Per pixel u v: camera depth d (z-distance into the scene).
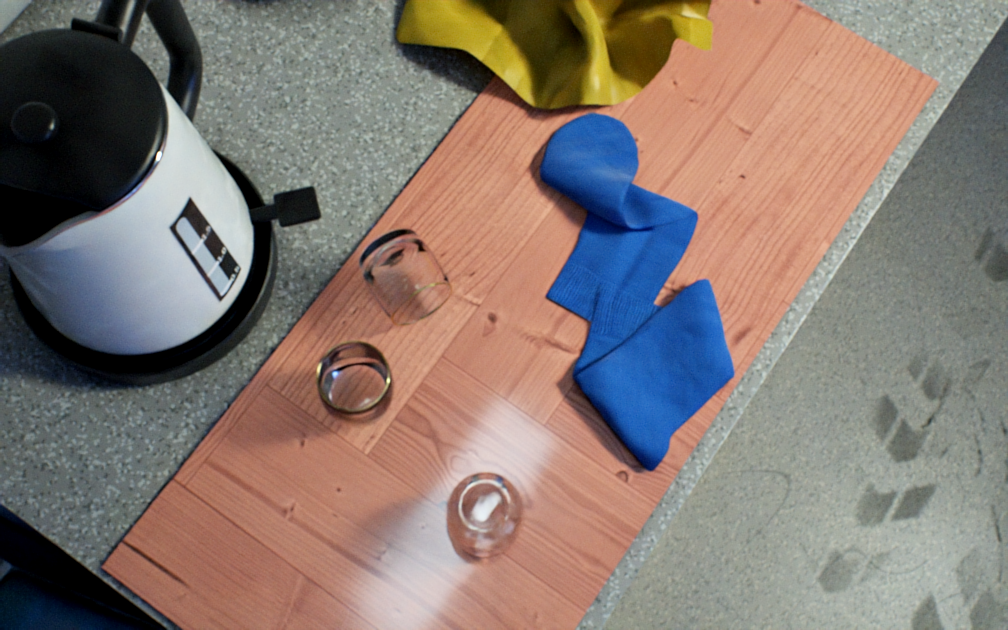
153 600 0.846
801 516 1.791
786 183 0.952
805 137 0.965
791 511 1.793
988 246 1.929
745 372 0.907
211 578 0.851
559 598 0.850
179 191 0.756
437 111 0.971
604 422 0.890
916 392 1.853
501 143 0.959
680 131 0.965
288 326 0.913
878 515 1.793
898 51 0.994
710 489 1.801
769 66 0.985
